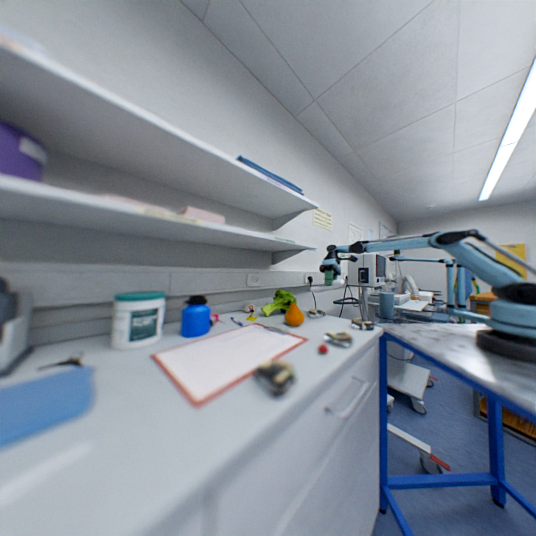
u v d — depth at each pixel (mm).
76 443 185
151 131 379
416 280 3218
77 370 299
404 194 2271
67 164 461
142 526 127
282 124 1077
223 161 479
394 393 1203
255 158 919
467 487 680
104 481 152
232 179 573
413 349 486
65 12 464
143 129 374
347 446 402
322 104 1069
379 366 632
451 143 1369
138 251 564
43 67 261
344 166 1693
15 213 347
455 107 1074
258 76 922
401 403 1112
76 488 147
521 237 2412
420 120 1169
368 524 490
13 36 246
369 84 951
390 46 790
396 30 740
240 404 243
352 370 430
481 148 1418
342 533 376
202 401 243
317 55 828
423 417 1007
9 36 244
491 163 1606
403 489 670
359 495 447
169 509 138
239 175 548
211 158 467
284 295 737
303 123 1209
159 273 553
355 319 612
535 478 714
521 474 727
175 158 470
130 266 549
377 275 821
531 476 721
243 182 592
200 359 356
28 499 140
